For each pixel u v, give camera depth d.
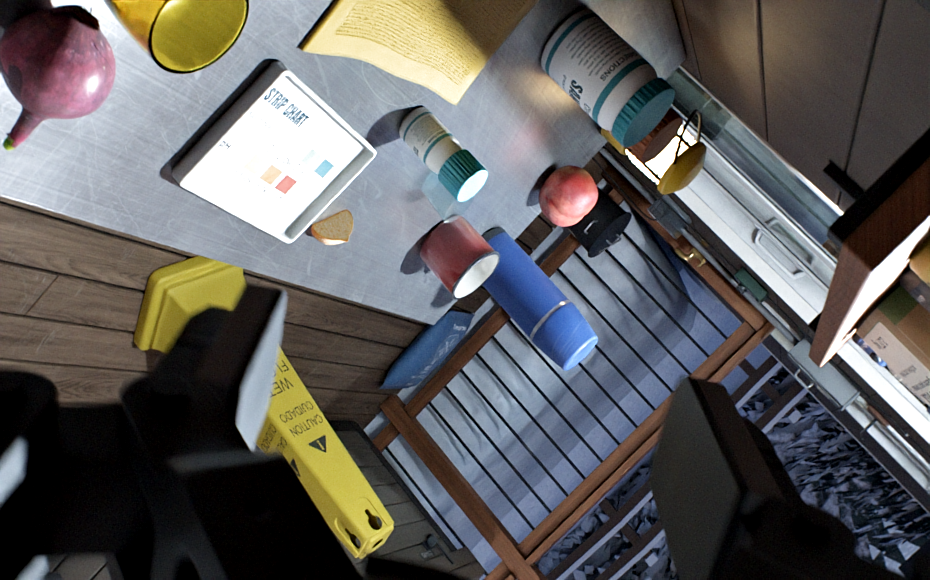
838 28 0.937
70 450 0.114
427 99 1.086
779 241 3.215
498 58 1.131
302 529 0.094
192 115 0.829
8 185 0.740
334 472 2.555
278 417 2.581
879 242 0.576
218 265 2.755
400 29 0.944
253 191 0.970
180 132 0.834
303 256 1.152
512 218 1.546
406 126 1.075
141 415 0.115
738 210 3.351
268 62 0.848
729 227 3.384
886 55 0.892
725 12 1.204
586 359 5.368
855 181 1.332
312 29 0.857
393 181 1.172
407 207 1.251
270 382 0.164
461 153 1.055
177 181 0.860
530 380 4.666
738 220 3.348
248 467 0.102
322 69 0.910
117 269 2.513
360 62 0.944
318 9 0.843
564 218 1.501
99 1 0.674
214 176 0.906
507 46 1.125
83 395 2.847
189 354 0.141
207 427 0.116
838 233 0.696
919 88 0.889
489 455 5.438
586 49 1.157
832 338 1.009
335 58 0.911
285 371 2.681
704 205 3.421
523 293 1.466
